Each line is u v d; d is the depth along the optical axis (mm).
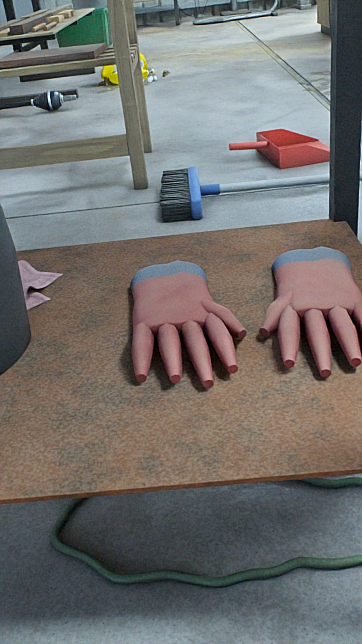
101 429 557
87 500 768
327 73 3124
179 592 642
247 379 599
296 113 2442
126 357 656
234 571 656
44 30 3151
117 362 650
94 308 760
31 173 2099
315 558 648
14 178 2068
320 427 528
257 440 523
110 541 709
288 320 632
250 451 512
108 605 637
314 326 622
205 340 635
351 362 582
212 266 827
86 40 5042
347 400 555
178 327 661
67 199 1812
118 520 734
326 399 560
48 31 3108
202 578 642
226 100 2811
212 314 665
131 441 539
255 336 665
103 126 2616
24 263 866
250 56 3932
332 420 534
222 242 893
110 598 644
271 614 609
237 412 557
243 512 724
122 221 1605
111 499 765
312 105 2534
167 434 542
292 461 497
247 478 487
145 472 504
